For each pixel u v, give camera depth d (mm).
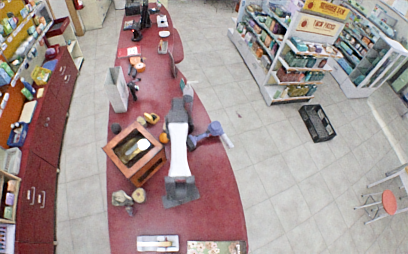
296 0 2021
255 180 2043
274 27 2253
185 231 841
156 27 1800
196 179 991
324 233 1729
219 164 1049
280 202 1919
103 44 3201
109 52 3063
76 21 3046
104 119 2293
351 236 1696
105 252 1486
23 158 1265
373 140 2552
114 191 908
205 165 1039
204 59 3112
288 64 2081
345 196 1984
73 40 2516
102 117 2306
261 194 1958
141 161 813
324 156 2288
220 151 1094
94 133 2170
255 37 2785
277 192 1981
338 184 2073
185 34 3530
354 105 2970
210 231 851
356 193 2011
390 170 2246
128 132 885
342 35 2972
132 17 1920
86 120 2259
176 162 546
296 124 2537
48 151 1657
